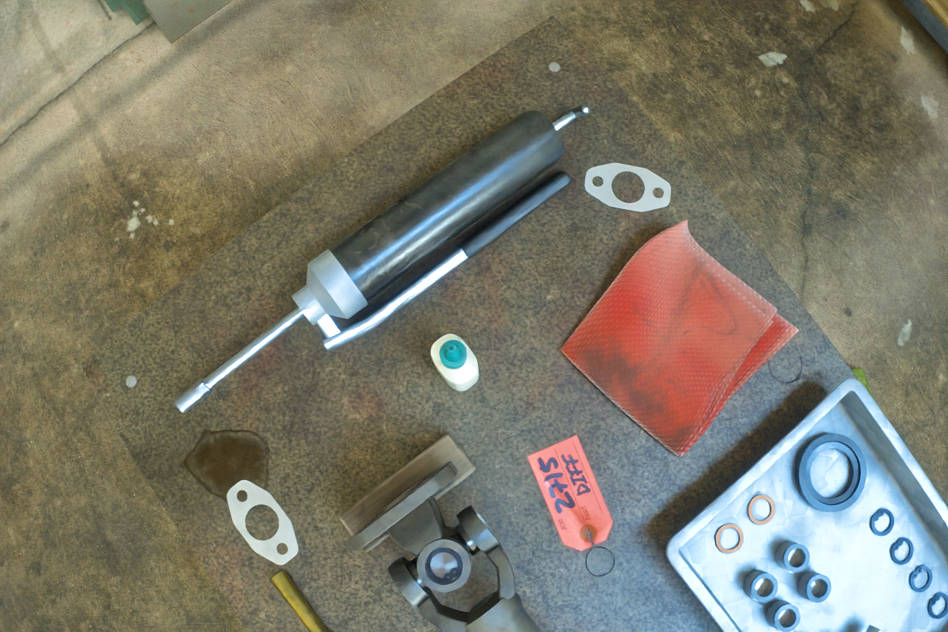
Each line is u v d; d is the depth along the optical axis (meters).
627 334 0.630
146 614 1.409
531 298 0.665
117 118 1.626
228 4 1.682
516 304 0.664
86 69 1.655
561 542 0.624
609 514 0.627
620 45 1.650
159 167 1.599
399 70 1.638
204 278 0.670
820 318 1.524
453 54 1.645
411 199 0.625
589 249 0.673
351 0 1.678
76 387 1.502
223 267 0.672
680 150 1.598
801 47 1.653
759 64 1.642
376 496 0.604
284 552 0.623
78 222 1.576
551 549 0.623
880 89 1.634
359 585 0.617
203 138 1.611
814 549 0.616
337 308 0.613
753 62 1.643
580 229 0.677
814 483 0.628
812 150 1.600
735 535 0.620
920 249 1.554
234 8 1.679
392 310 0.641
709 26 1.662
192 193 1.585
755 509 0.624
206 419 0.645
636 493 0.631
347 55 1.647
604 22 1.662
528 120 0.639
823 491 0.626
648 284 0.644
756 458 0.636
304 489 0.633
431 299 0.665
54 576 1.421
